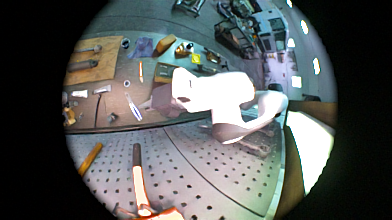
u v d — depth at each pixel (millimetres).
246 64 3498
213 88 175
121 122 389
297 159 81
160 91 202
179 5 888
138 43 337
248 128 207
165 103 187
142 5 529
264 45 3250
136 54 378
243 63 3244
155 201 71
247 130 204
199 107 196
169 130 449
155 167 176
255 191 90
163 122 567
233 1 1159
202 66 673
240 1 986
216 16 1851
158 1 675
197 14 1262
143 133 366
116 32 211
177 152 268
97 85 234
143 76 458
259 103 291
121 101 381
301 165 51
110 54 245
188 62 657
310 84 2450
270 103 232
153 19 862
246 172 161
